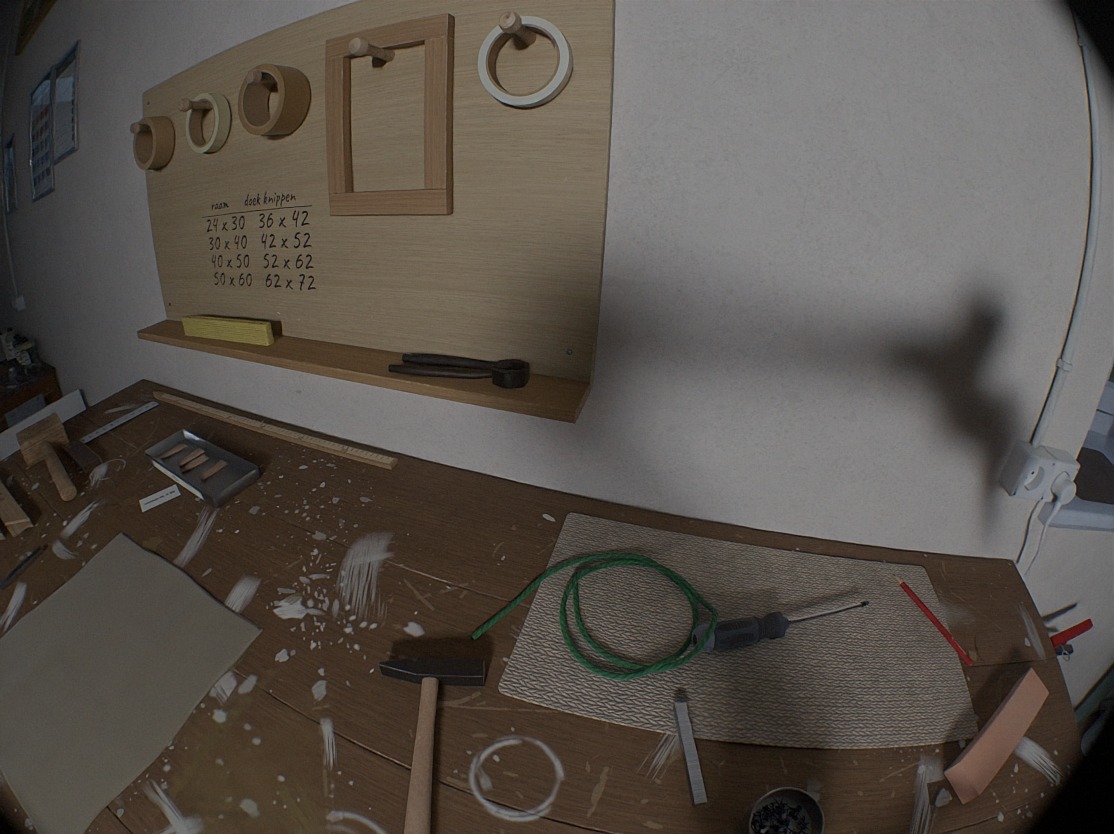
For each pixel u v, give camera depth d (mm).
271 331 662
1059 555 406
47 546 443
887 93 328
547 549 560
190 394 907
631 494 634
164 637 376
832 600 454
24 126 848
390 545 555
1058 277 305
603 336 554
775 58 359
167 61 577
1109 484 379
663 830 256
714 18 361
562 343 555
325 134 535
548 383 556
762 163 413
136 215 759
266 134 513
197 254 706
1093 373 310
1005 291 349
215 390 873
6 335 1335
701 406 548
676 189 456
